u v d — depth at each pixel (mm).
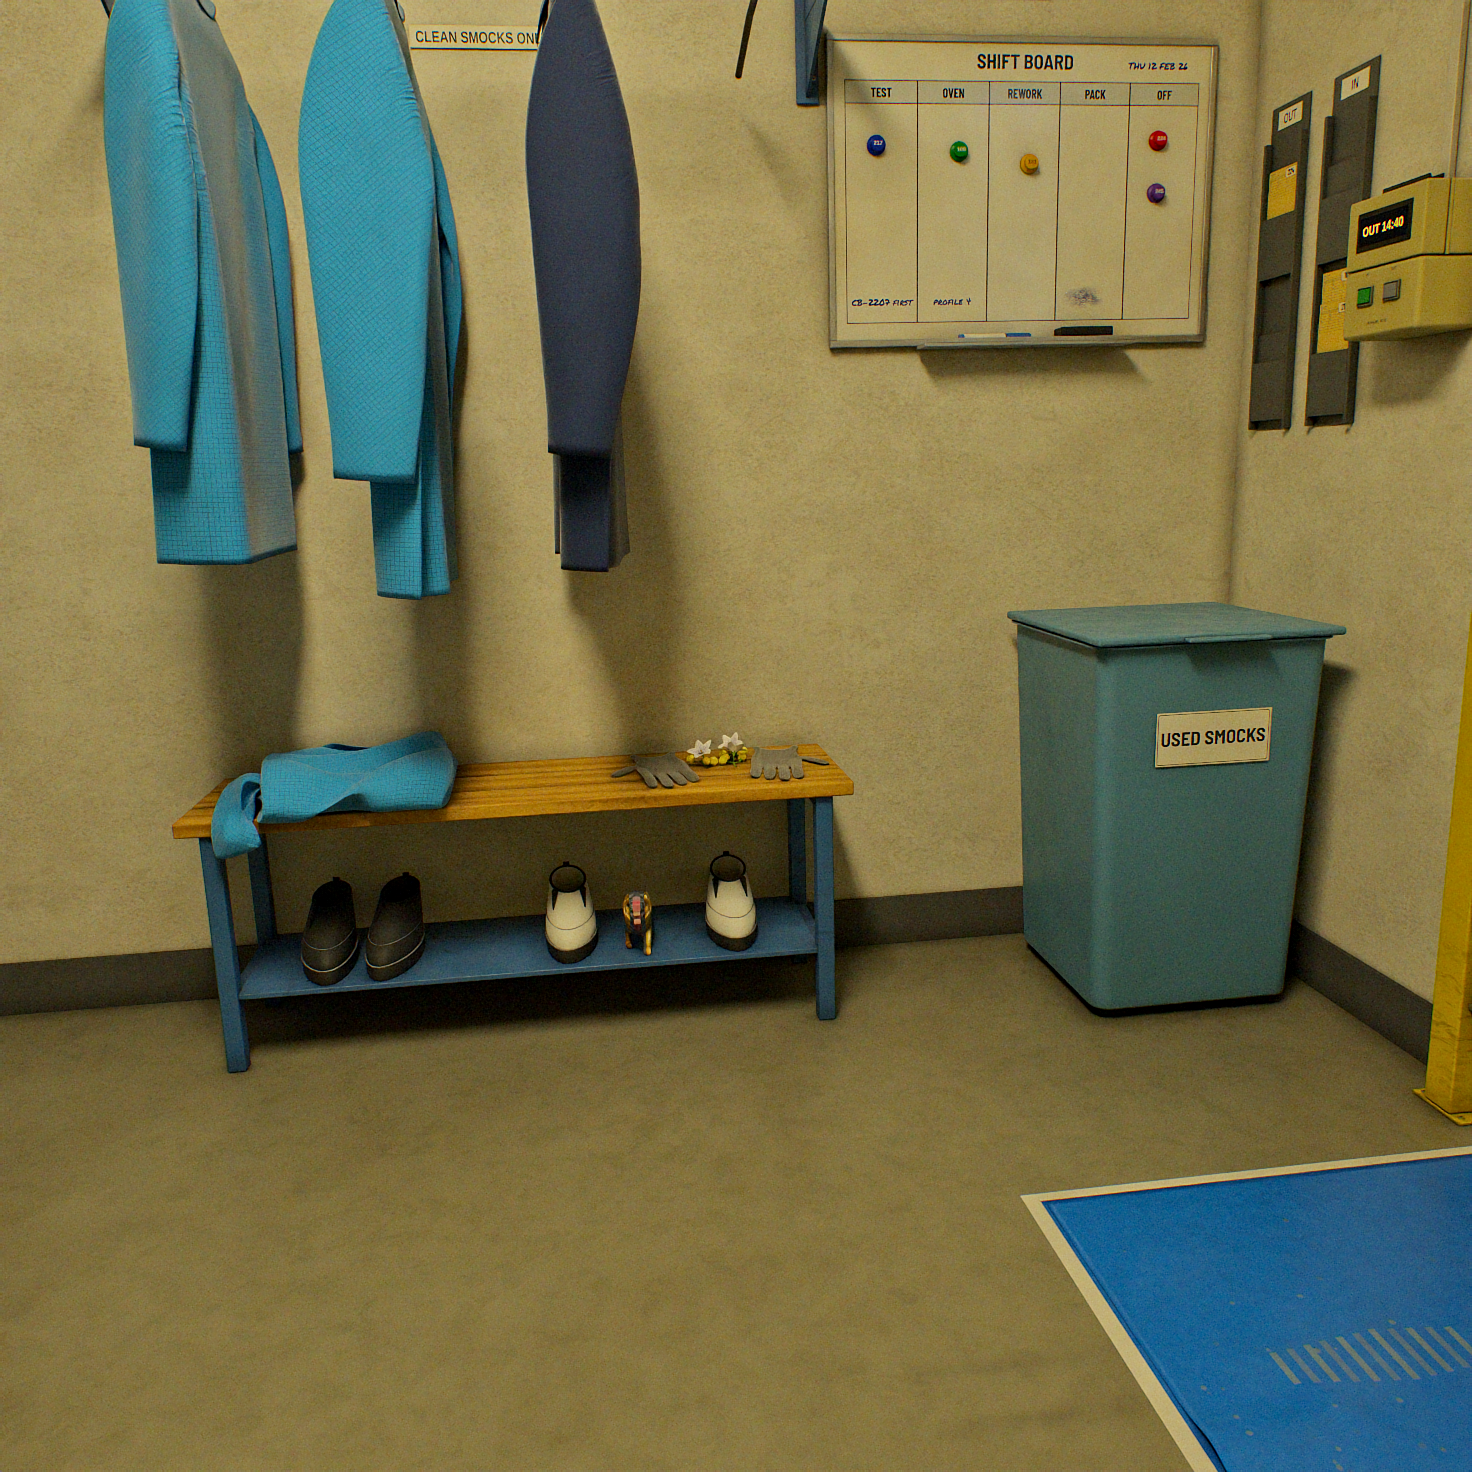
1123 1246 1487
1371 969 2030
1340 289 2006
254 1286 1465
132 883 2240
